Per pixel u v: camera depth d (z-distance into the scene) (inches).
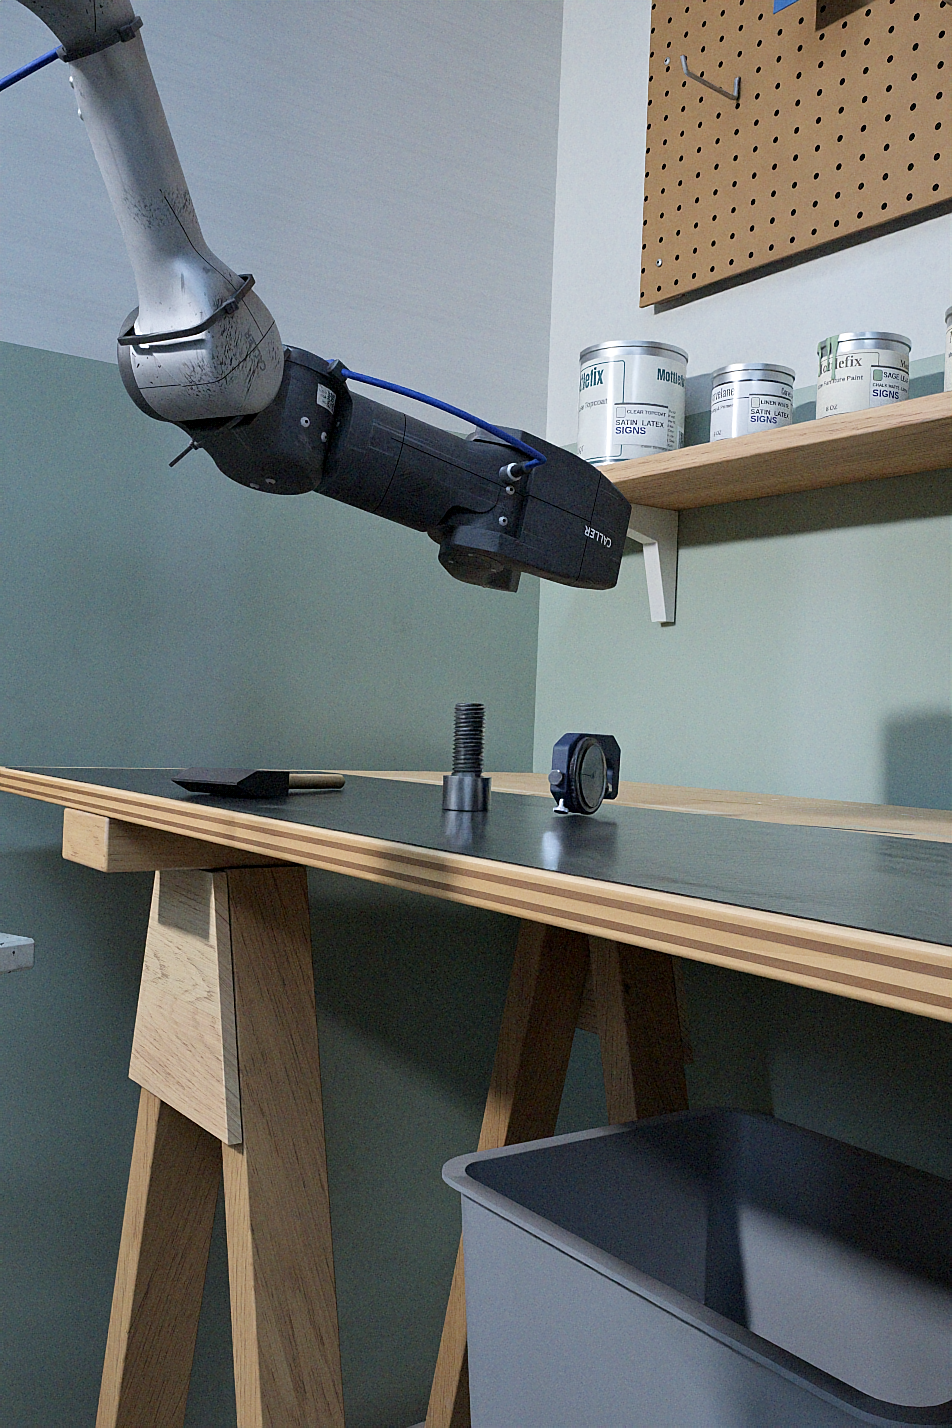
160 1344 41.42
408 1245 56.06
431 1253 56.78
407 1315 56.12
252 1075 34.86
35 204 45.72
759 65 48.06
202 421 28.78
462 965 57.39
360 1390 54.80
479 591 57.44
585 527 32.66
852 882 18.68
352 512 53.55
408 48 54.60
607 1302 27.98
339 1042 53.79
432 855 20.98
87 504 47.06
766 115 47.69
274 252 51.19
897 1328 33.78
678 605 51.94
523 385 58.60
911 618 42.86
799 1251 36.58
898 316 43.68
